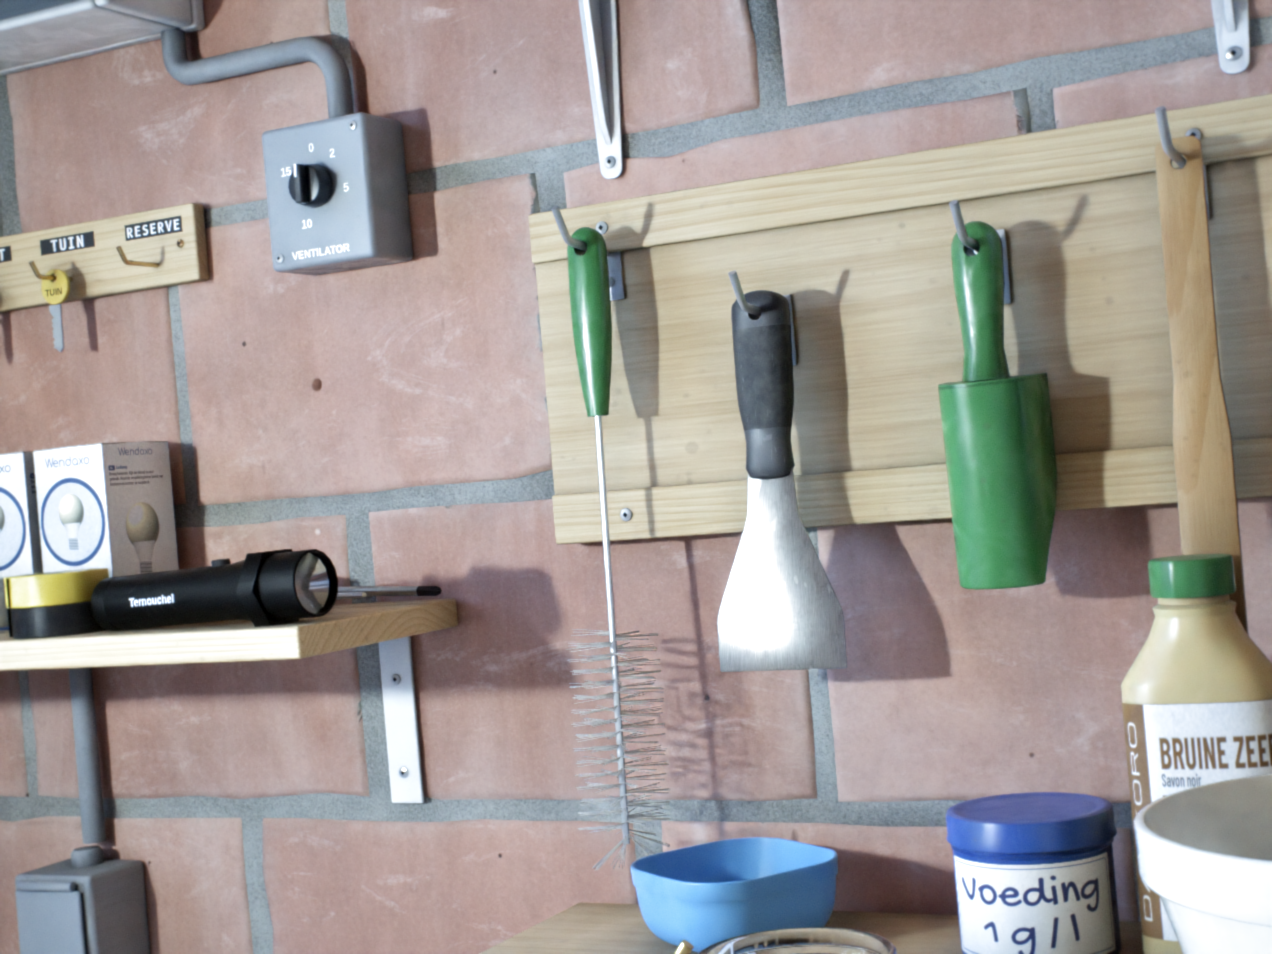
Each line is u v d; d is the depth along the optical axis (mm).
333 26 1208
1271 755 871
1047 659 1007
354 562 1215
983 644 1023
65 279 1276
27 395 1337
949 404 961
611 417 1103
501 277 1153
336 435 1214
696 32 1087
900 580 1043
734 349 1030
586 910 1116
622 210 1090
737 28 1075
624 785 1065
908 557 1041
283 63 1205
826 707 1068
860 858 1061
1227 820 744
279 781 1246
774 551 1022
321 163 1156
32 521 1241
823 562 1064
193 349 1266
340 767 1223
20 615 1135
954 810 949
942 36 1022
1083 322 975
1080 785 1002
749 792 1091
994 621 1020
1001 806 954
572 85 1126
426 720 1192
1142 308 961
